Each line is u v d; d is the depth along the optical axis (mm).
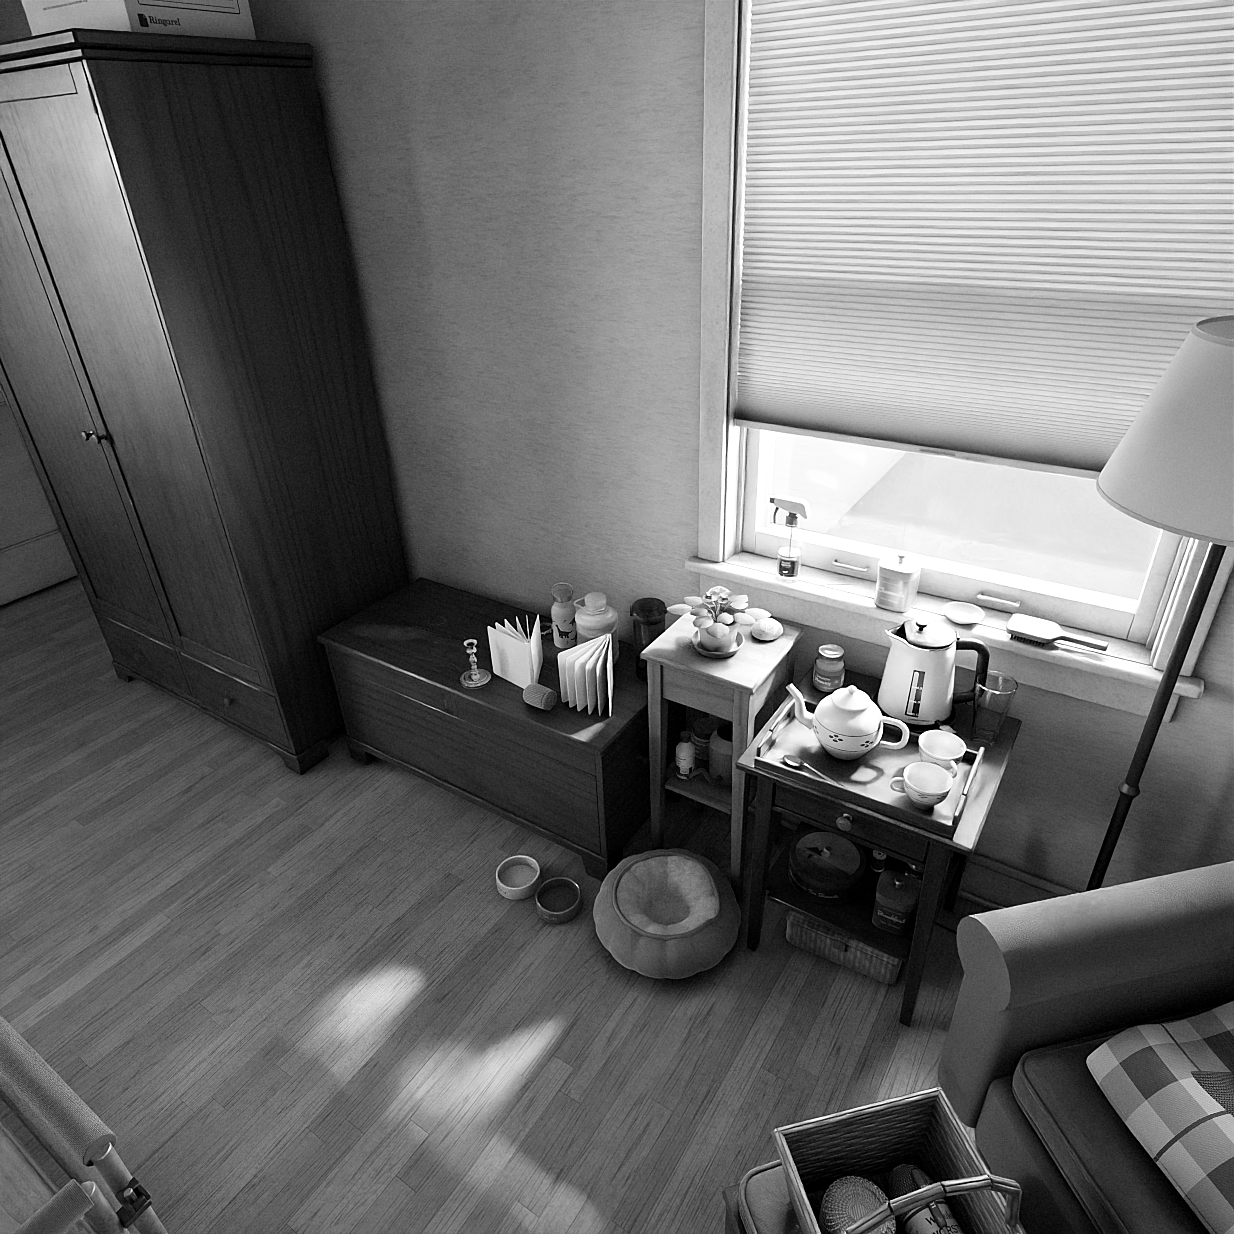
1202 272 1360
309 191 2188
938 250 1556
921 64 1447
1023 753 1897
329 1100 1754
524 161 1935
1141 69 1293
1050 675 1763
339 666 2516
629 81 1717
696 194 1744
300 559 2460
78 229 2006
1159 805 1773
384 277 2345
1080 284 1461
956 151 1473
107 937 2144
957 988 1923
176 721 2949
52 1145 1527
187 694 2913
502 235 2061
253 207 2073
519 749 2182
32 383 2518
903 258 1598
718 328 1831
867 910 1881
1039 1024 1370
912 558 1871
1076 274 1457
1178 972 1378
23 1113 1615
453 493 2588
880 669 2009
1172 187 1331
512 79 1861
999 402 1617
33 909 2233
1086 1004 1369
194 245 1976
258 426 2236
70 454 2591
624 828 2222
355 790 2596
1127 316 1438
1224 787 1682
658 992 1944
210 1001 1970
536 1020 1894
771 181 1669
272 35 2184
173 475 2285
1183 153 1309
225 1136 1698
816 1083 1745
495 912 2164
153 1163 1658
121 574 2785
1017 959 1299
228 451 2181
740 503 2089
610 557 2339
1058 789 1888
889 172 1544
